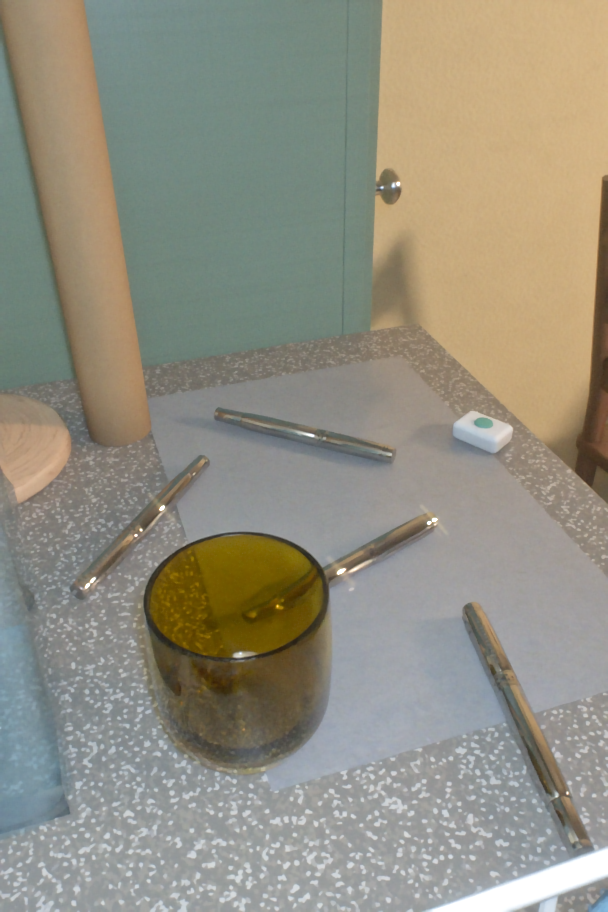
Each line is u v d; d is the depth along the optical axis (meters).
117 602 0.458
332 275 0.700
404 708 0.395
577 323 1.613
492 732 0.384
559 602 0.453
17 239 0.605
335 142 0.640
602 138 1.413
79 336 0.541
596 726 0.386
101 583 0.471
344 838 0.343
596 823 0.347
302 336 0.723
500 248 1.466
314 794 0.359
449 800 0.356
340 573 0.459
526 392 1.667
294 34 0.589
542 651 0.424
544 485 0.542
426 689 0.405
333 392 0.645
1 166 0.575
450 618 0.444
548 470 0.556
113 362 0.551
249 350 0.708
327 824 0.348
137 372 0.570
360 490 0.539
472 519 0.513
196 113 0.597
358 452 0.563
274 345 0.719
